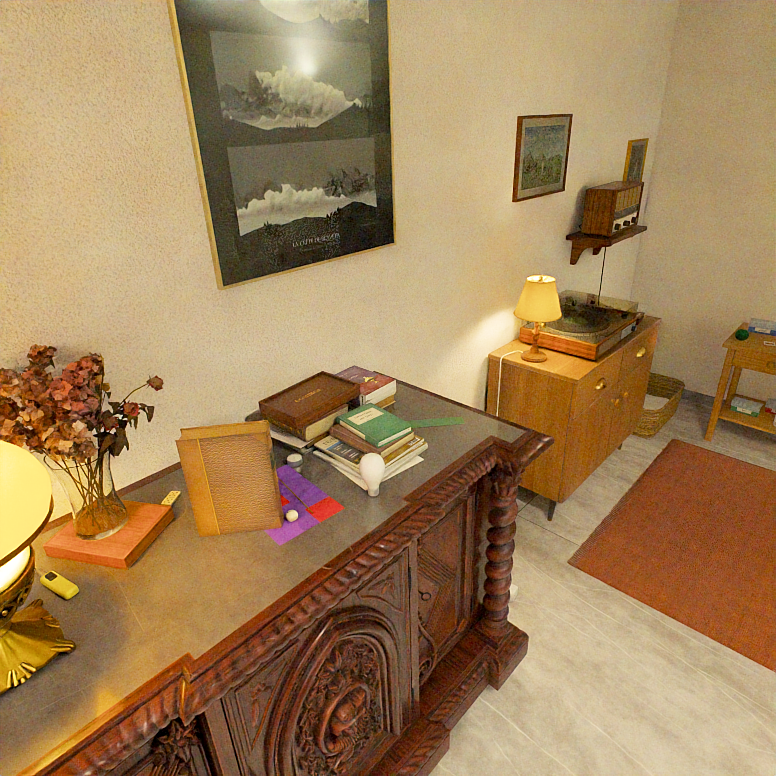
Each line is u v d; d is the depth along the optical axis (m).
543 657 1.896
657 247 3.339
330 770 1.248
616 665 1.859
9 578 0.779
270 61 1.278
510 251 2.318
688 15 2.845
